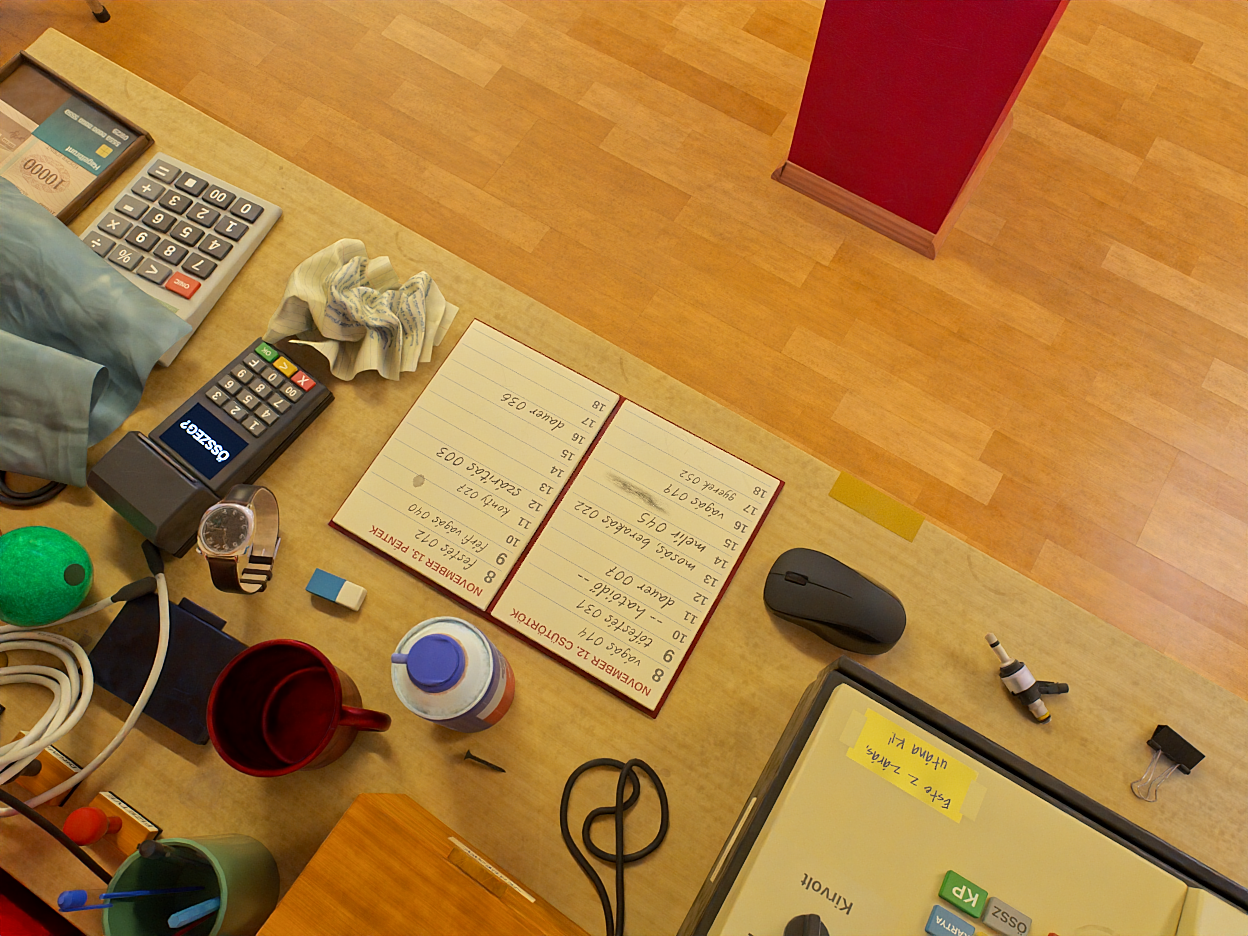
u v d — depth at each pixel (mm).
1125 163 1774
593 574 729
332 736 623
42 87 894
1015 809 566
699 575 728
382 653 718
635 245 1718
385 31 1888
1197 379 1624
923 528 750
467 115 1818
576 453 762
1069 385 1621
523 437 767
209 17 1902
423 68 1857
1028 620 725
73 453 741
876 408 1608
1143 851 581
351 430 780
